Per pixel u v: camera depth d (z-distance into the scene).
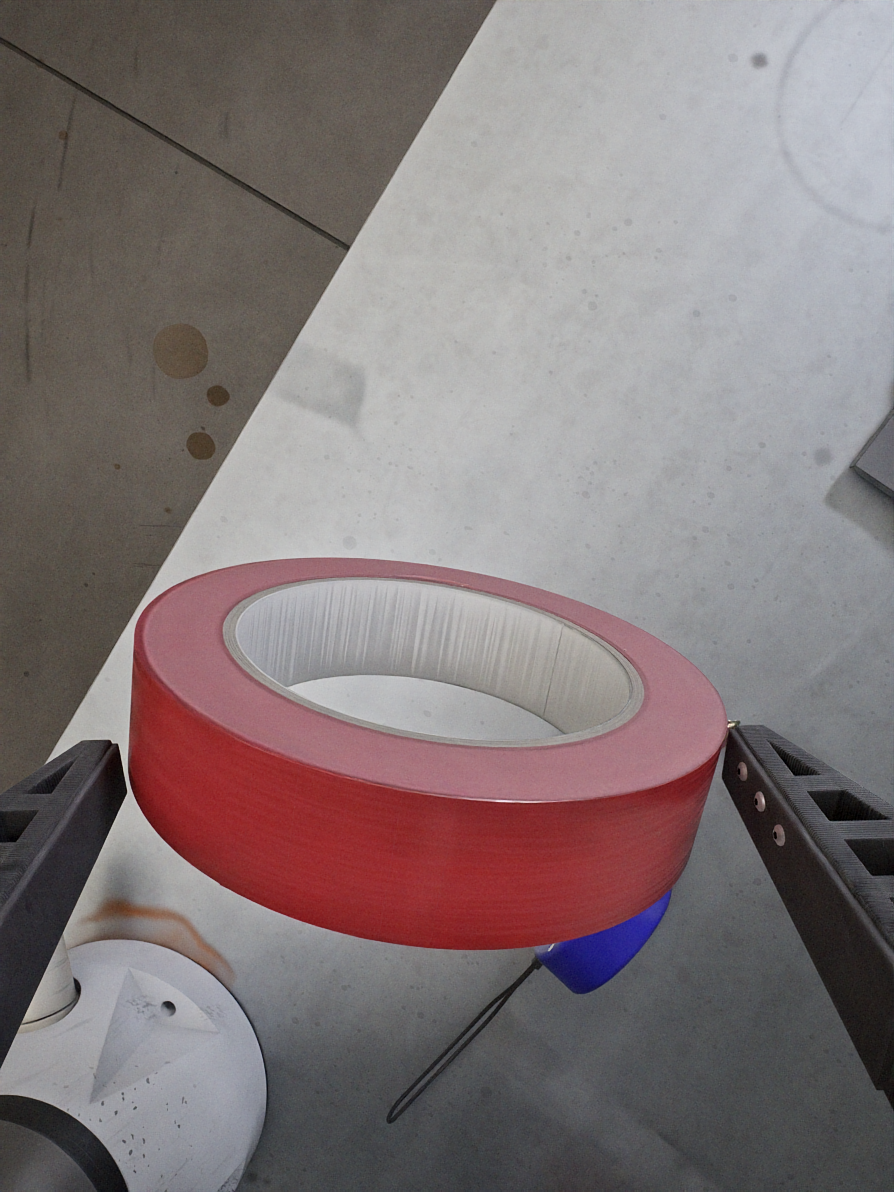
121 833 0.370
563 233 0.343
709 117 0.336
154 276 1.248
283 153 1.222
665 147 0.338
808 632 0.336
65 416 1.268
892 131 0.328
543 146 0.343
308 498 0.357
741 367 0.336
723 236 0.336
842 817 0.107
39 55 1.261
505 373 0.347
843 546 0.333
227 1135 0.330
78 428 1.266
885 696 0.333
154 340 1.250
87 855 0.108
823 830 0.098
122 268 1.253
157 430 1.252
